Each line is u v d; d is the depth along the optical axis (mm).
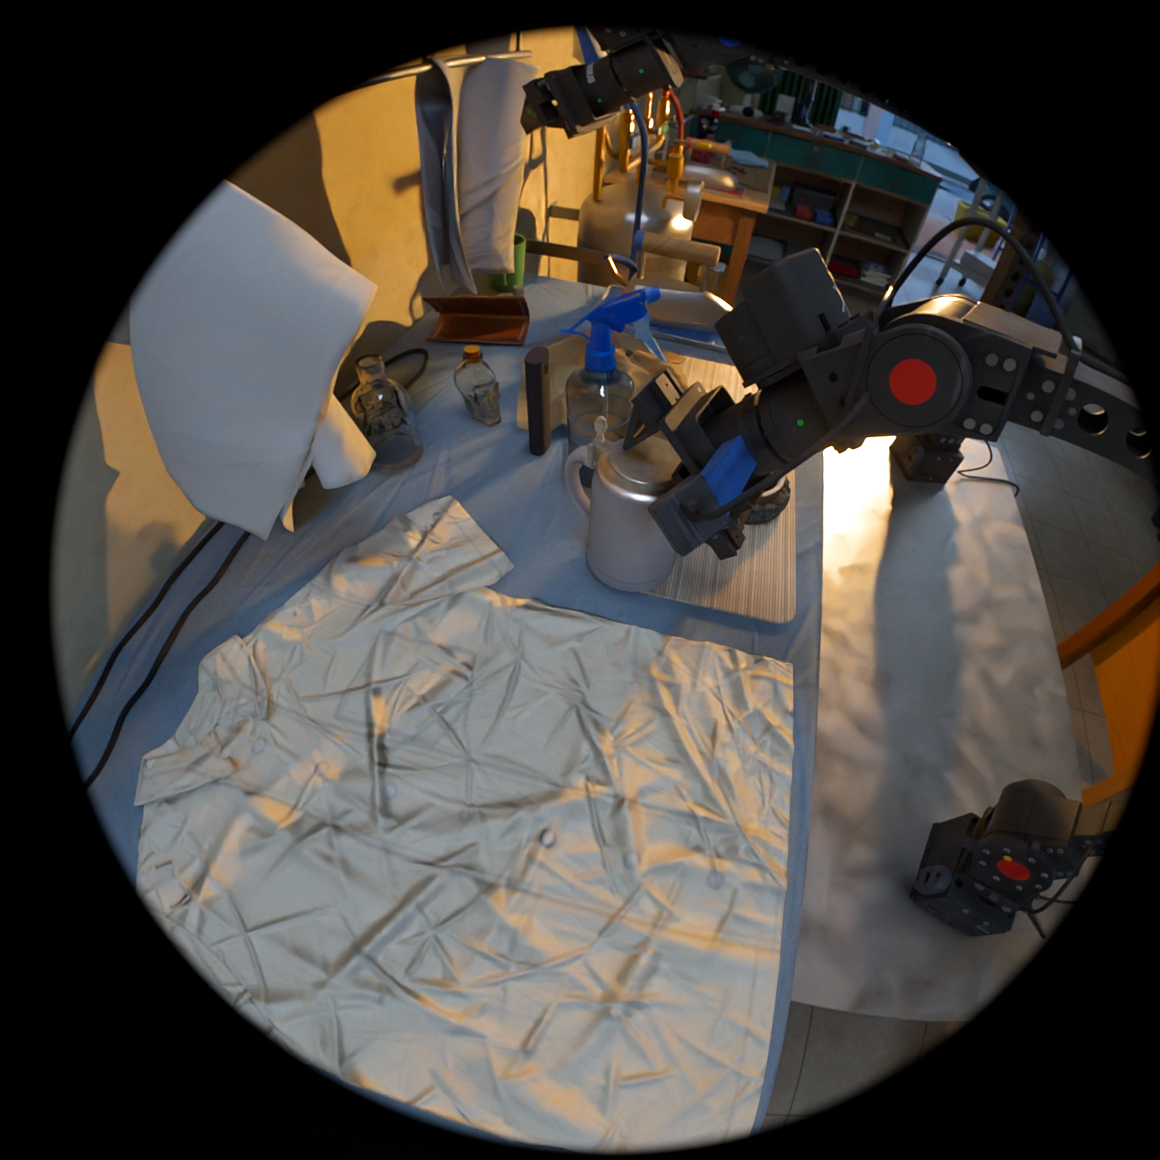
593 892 344
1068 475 2114
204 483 386
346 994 289
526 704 424
